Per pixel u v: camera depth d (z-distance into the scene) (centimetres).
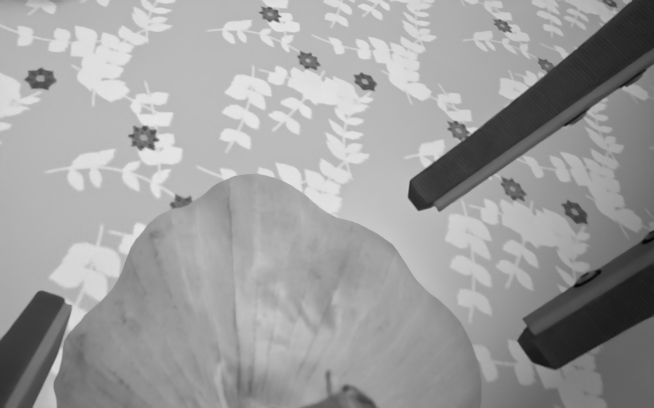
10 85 34.4
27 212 29.4
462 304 32.0
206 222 7.7
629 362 32.2
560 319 6.5
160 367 6.4
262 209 7.6
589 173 41.9
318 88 40.8
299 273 7.0
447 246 34.4
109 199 31.0
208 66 39.5
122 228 30.0
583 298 6.5
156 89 37.0
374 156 37.8
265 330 6.5
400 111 41.3
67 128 33.3
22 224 28.9
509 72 47.7
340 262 7.1
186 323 6.6
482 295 32.7
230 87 38.7
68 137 32.9
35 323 6.6
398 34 47.5
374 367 6.4
